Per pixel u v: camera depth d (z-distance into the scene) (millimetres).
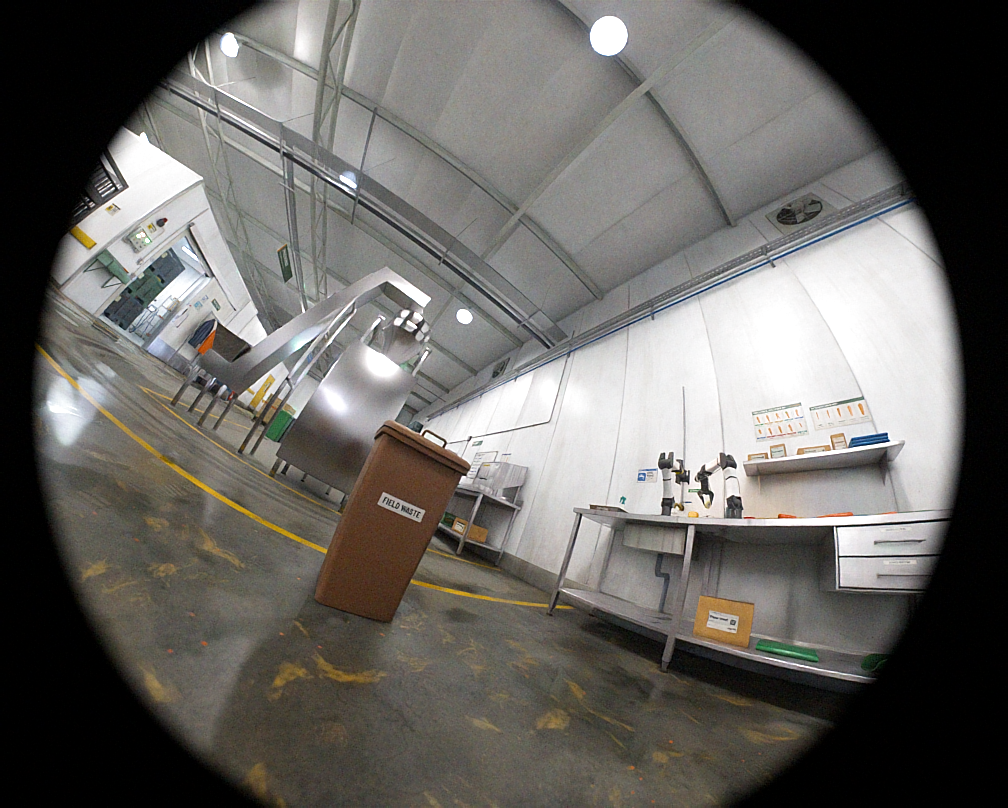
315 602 613
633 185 2872
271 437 4588
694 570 1404
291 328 2261
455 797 171
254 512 965
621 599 1702
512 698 507
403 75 2167
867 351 882
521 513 3386
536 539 2891
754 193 2086
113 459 393
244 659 259
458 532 3283
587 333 4352
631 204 3134
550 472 3398
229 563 501
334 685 333
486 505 4184
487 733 346
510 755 289
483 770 239
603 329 4128
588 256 4250
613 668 814
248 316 6011
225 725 124
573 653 934
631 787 202
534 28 1428
